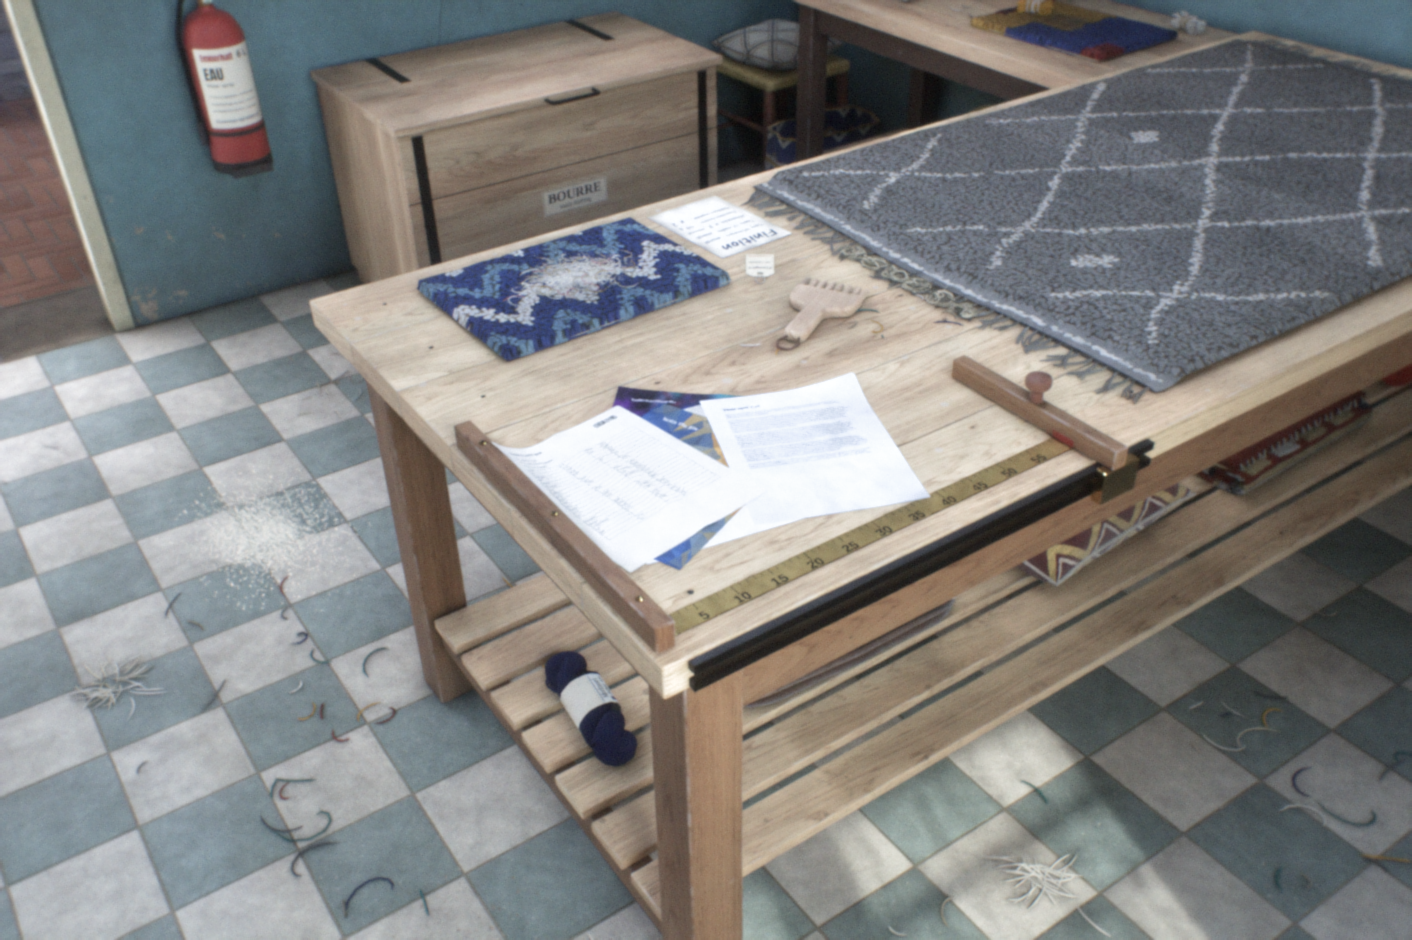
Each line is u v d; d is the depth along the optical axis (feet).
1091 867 6.676
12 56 18.674
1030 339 5.932
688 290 6.324
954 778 7.176
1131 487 5.194
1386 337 6.120
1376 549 8.804
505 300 6.230
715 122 11.904
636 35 12.106
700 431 5.339
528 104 10.658
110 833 6.976
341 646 8.168
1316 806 6.988
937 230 6.812
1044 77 9.462
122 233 11.322
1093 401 5.497
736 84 14.365
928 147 7.810
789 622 4.388
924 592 5.262
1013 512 4.882
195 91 10.828
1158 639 8.092
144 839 6.943
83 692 7.879
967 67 10.277
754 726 6.647
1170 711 7.580
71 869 6.789
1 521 9.345
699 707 4.605
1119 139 7.844
